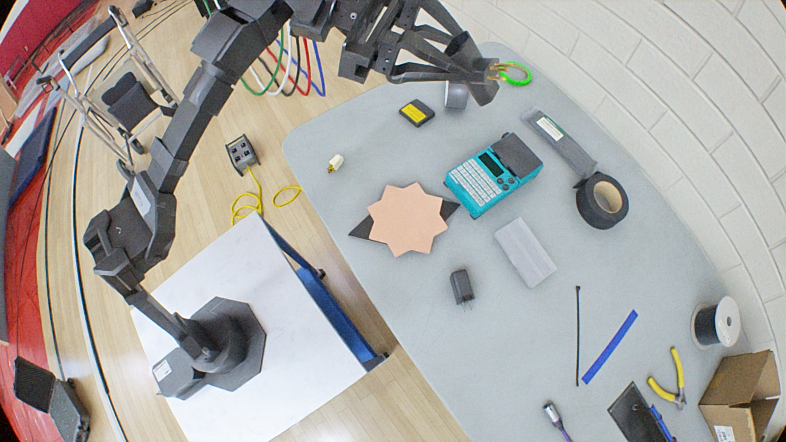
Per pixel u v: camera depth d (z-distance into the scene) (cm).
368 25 27.1
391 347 121.5
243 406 54.0
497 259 60.2
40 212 151.7
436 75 27.6
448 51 27.8
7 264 131.3
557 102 77.3
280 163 157.9
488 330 54.8
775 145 30.9
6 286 122.7
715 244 56.7
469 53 26.9
